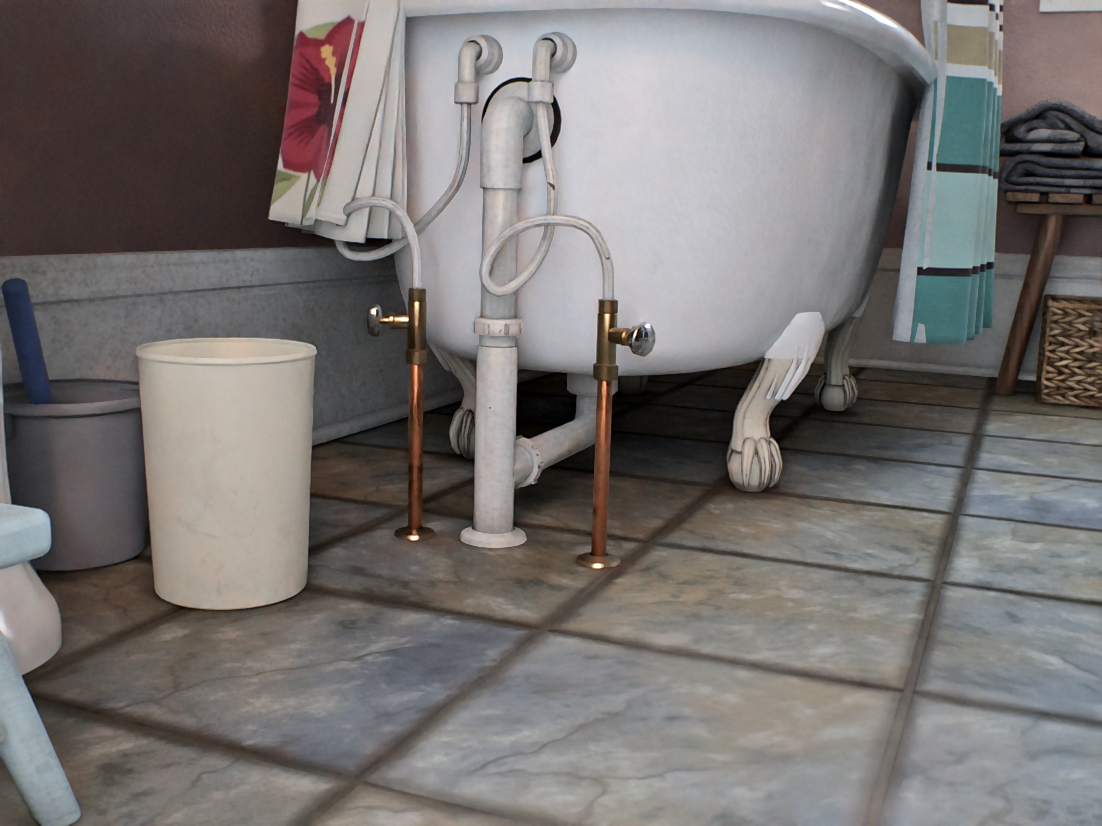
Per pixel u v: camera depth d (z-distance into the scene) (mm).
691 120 1239
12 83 1244
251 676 904
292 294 1726
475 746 796
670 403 2278
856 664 961
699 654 976
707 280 1299
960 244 1765
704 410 2210
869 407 2300
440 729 820
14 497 1125
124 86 1399
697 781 754
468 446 1691
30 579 926
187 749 778
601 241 1165
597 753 790
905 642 1015
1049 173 2450
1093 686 925
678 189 1256
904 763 786
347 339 1878
